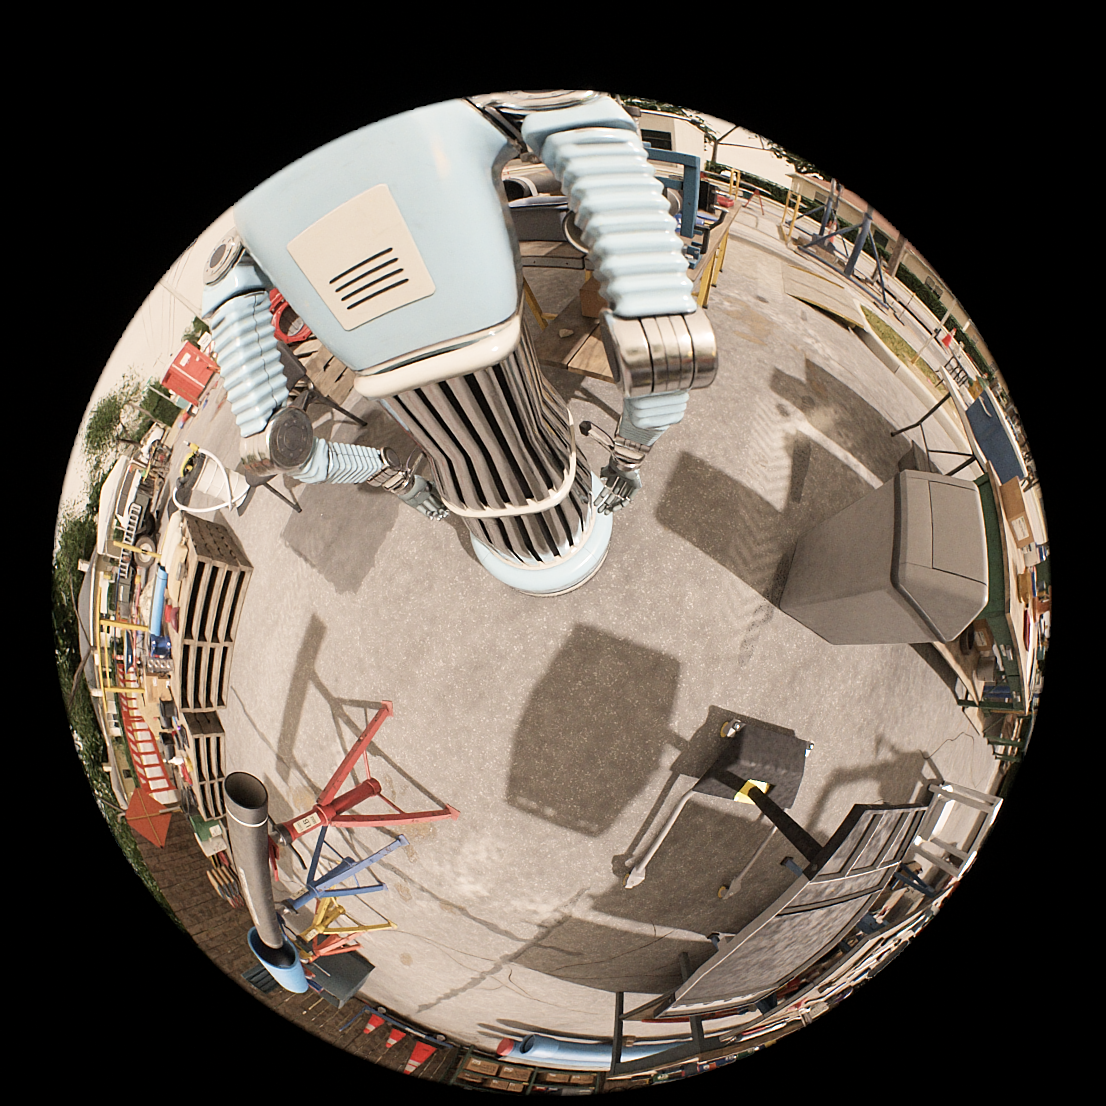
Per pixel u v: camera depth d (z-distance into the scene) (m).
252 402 0.199
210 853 0.862
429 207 0.087
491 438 0.405
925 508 0.328
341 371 1.368
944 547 0.273
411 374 0.259
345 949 0.803
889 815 0.235
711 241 0.405
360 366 0.250
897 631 0.513
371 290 0.154
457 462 0.460
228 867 1.132
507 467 0.470
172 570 0.933
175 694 0.935
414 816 0.918
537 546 0.719
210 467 1.145
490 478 0.491
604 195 0.084
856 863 0.229
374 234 0.095
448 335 0.234
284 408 0.249
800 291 1.157
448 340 0.240
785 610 0.969
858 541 0.590
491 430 0.386
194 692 1.170
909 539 0.368
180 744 1.005
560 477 0.529
